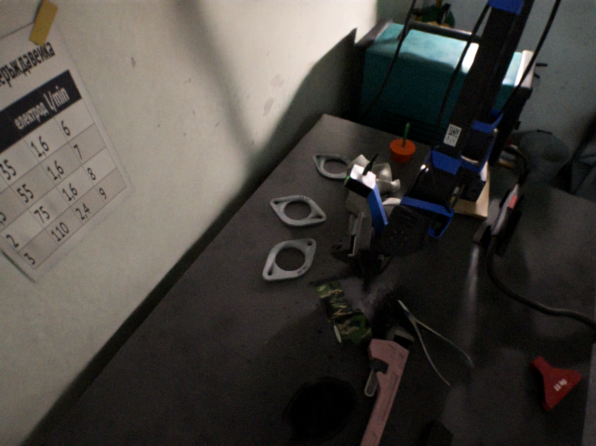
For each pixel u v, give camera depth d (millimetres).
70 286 564
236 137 835
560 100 1908
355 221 673
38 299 516
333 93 1255
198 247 864
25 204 448
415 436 529
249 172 948
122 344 735
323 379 589
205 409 561
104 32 458
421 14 1359
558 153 2014
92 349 659
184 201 753
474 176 769
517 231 774
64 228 516
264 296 688
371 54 1049
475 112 509
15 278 471
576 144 2022
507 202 742
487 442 518
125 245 645
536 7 1667
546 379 558
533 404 549
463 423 538
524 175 752
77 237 543
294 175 896
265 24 765
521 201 830
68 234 526
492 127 651
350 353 616
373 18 1327
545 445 509
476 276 705
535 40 1773
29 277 490
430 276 708
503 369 588
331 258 740
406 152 894
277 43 834
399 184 822
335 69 1192
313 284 703
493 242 685
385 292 689
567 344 609
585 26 1607
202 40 623
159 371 599
